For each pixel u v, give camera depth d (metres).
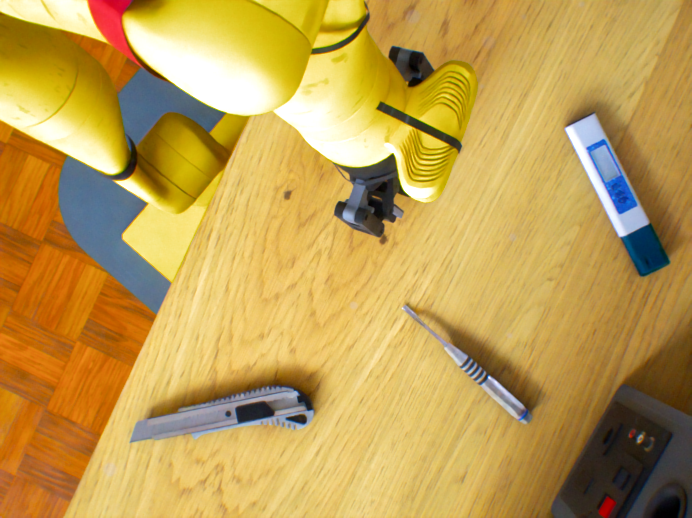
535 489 0.624
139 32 0.276
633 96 0.626
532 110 0.627
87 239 1.093
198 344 0.628
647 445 0.512
